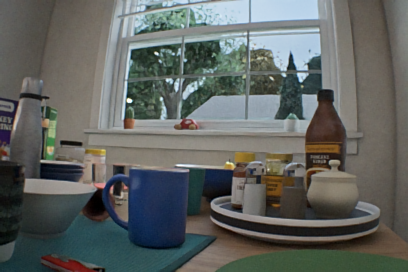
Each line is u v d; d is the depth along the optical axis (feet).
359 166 3.887
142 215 1.113
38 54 6.103
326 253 0.947
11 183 0.725
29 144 1.703
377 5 3.987
